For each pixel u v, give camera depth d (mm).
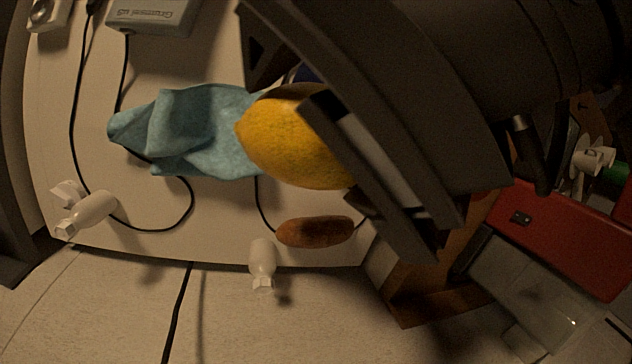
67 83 152
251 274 353
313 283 362
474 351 231
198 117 201
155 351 174
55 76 143
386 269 348
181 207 252
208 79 195
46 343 109
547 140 190
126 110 176
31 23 84
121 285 247
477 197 112
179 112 172
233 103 210
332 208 296
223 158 218
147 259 318
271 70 96
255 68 92
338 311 306
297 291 336
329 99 64
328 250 331
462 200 63
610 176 315
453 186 54
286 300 312
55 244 257
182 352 186
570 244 145
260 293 224
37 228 210
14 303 122
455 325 290
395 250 86
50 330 127
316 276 381
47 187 194
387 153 56
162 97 155
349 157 65
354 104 51
